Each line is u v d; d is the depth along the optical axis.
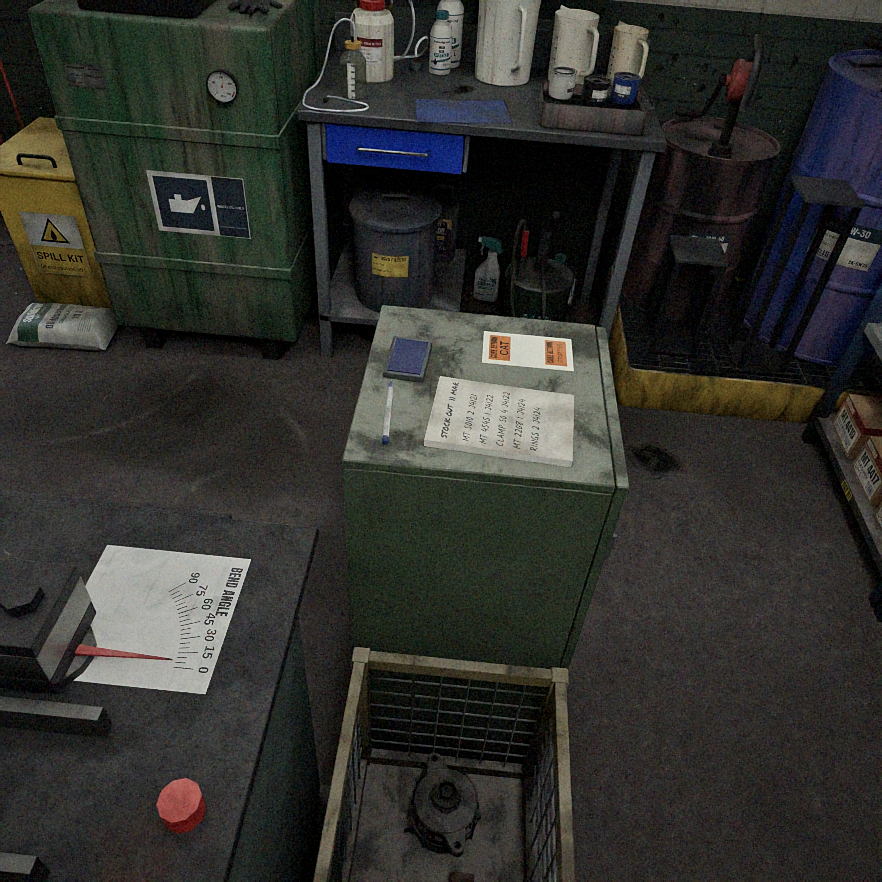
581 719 1.788
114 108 2.155
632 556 2.168
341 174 2.938
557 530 1.093
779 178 2.813
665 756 1.733
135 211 2.371
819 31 2.475
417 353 1.203
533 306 2.754
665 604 2.049
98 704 0.855
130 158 2.253
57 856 0.738
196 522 1.061
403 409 1.116
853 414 2.345
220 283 2.527
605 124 2.154
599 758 1.720
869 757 1.760
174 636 0.924
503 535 1.110
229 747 0.827
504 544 1.124
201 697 0.868
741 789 1.687
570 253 3.089
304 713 1.281
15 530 1.032
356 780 1.465
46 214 2.593
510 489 1.043
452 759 1.558
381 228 2.444
